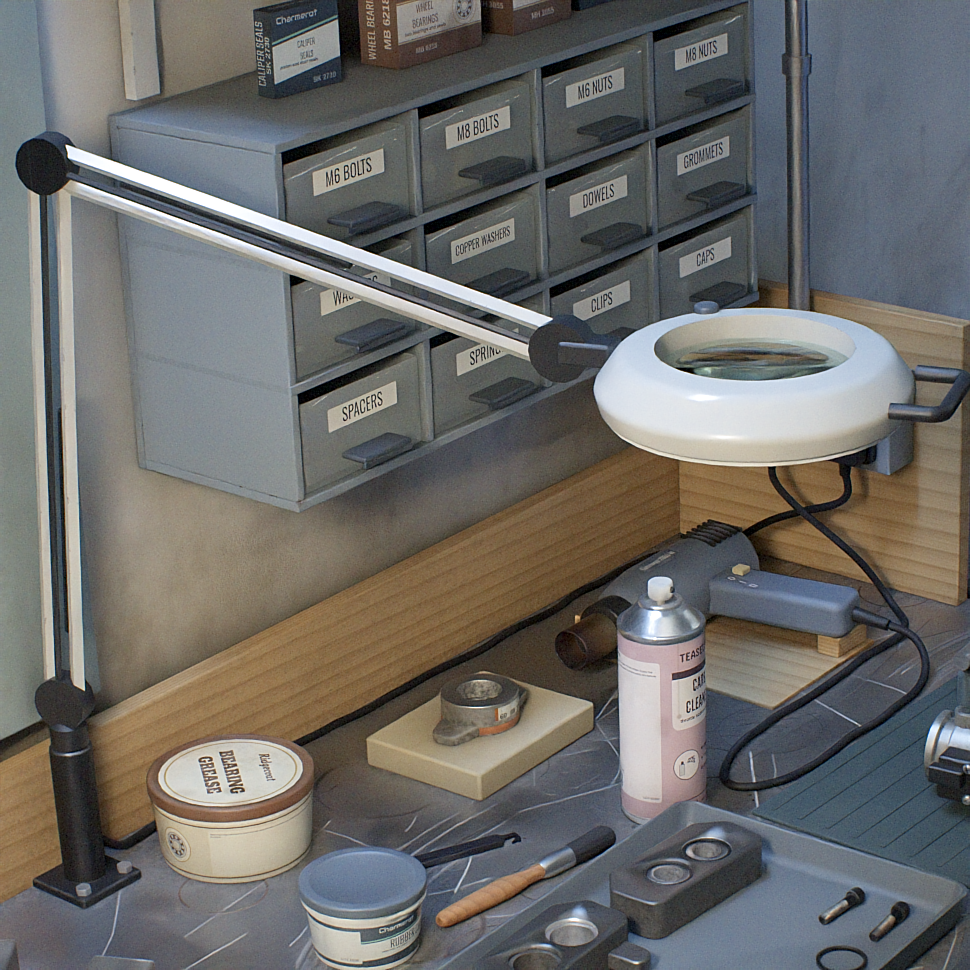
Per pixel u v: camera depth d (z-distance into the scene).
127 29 2.007
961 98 2.973
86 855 2.060
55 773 2.039
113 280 2.064
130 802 2.145
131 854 2.123
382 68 2.117
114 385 2.087
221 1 2.089
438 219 2.241
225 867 2.067
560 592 2.527
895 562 2.505
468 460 2.438
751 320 1.791
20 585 2.004
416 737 2.232
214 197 1.977
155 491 2.145
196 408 2.059
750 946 1.956
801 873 2.047
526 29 2.210
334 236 2.018
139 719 2.134
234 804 2.055
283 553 2.275
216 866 2.068
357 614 2.311
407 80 2.077
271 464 2.026
